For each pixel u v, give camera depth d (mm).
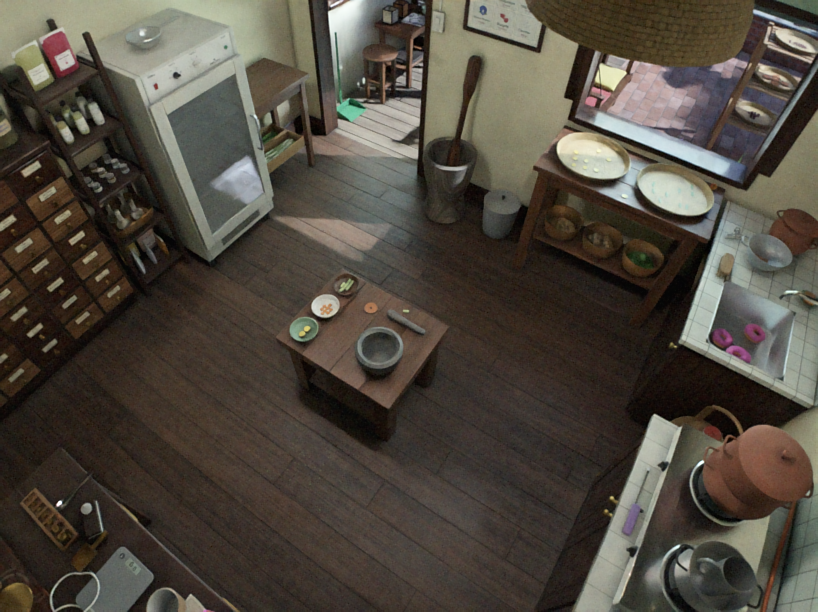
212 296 3237
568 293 3301
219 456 2608
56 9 2237
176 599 1498
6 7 2041
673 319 2669
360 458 2621
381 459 2620
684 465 1693
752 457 1377
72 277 2645
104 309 2943
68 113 2384
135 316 3131
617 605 1472
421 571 2299
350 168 4025
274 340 3045
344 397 2677
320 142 4229
